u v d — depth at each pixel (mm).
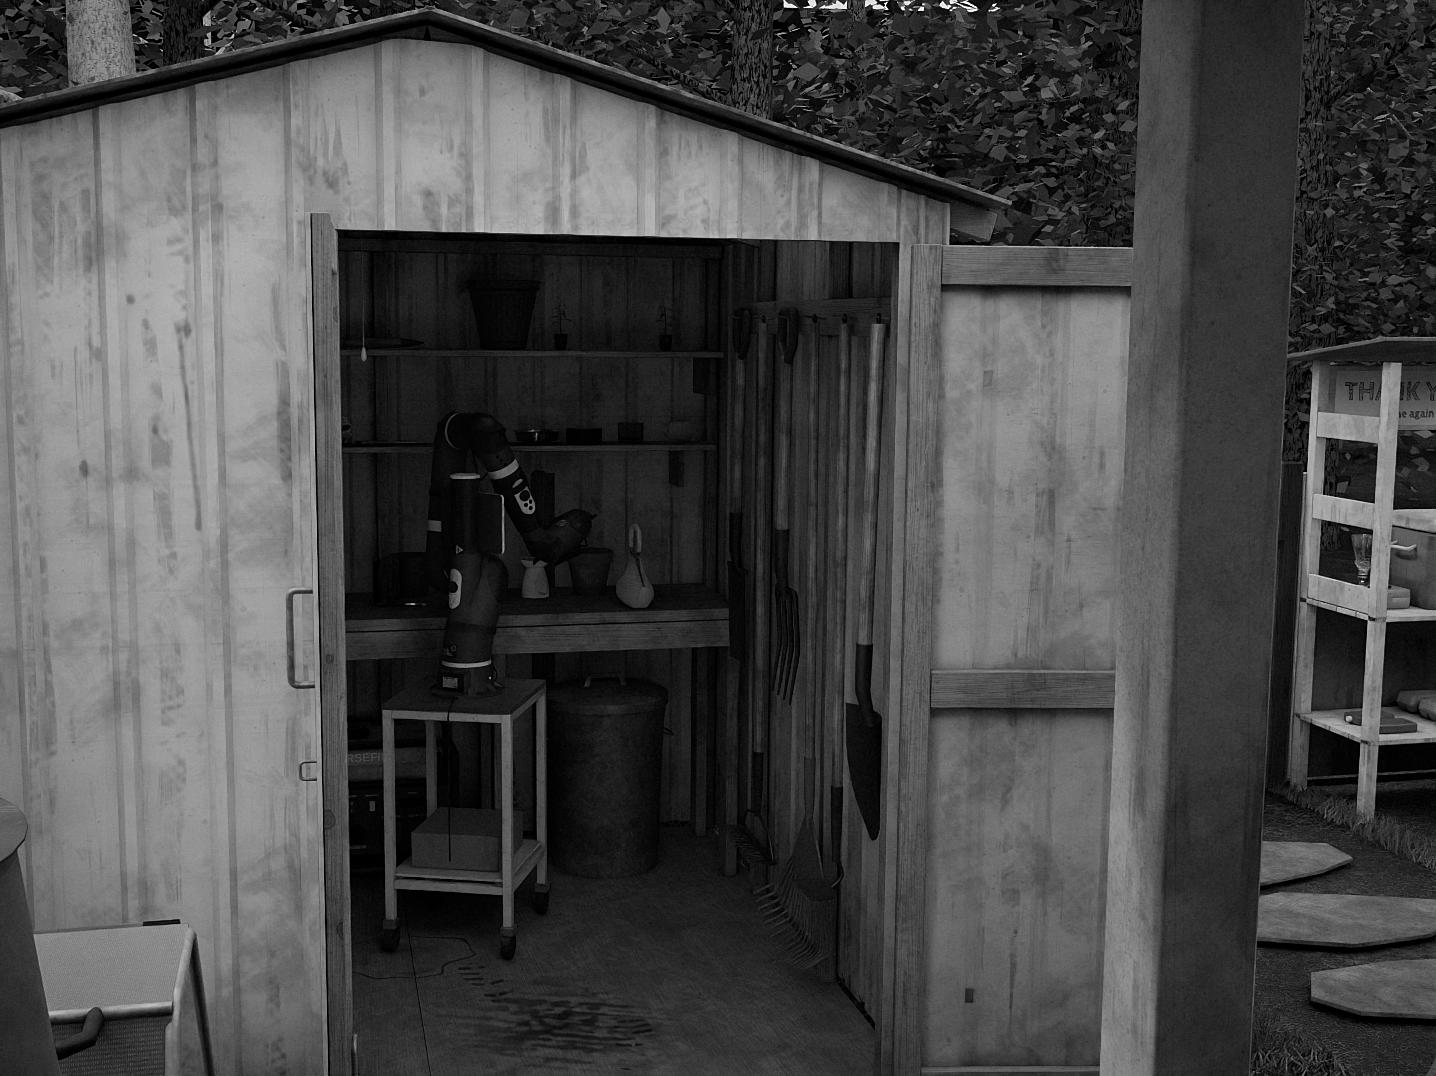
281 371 3238
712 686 5681
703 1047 3997
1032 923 3641
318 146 3203
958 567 3531
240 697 3297
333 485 2657
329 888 2736
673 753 5742
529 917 4860
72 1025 2045
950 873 3616
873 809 3850
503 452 4653
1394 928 4843
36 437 3146
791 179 3434
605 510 5564
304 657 3303
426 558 4769
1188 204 1212
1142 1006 1301
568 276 5438
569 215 3320
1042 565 3537
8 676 3187
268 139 3179
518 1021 4135
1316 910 4987
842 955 4381
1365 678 5852
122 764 3246
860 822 4194
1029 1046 3679
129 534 3200
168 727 3270
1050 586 3551
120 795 3258
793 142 3449
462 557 4571
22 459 3132
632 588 5074
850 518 4236
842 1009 4228
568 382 5481
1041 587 3543
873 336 3676
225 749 3288
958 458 3502
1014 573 3537
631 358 5536
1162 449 1253
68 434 3159
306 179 3197
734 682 5165
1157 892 1277
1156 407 1260
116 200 3118
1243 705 1269
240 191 3179
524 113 3288
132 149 3123
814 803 4583
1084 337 3479
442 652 4616
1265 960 4677
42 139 3084
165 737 3271
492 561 4652
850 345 4194
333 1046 2771
